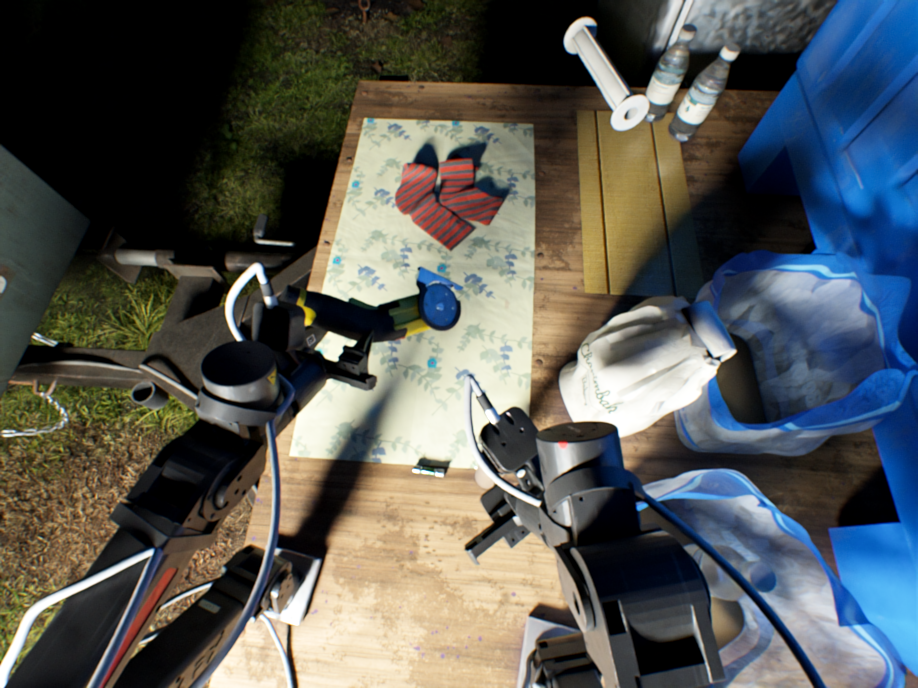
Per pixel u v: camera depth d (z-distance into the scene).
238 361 0.396
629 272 0.899
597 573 0.251
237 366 0.392
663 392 0.554
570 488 0.302
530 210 0.973
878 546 0.593
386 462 0.761
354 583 0.688
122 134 1.937
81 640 0.316
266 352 0.409
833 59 0.713
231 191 1.782
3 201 0.815
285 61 2.109
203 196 1.779
